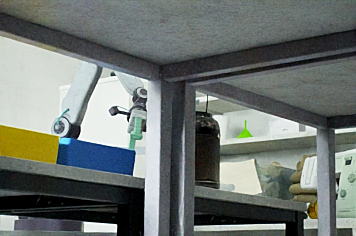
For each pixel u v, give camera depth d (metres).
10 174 1.456
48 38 1.457
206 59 1.636
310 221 2.950
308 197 3.561
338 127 2.220
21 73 3.745
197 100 2.700
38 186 1.506
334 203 2.218
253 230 3.137
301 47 1.499
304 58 1.512
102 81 3.738
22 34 1.409
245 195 2.036
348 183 3.082
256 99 1.958
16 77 3.719
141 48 1.588
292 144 3.715
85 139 3.761
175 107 1.738
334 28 1.436
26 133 1.509
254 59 1.561
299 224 2.248
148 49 1.594
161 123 1.684
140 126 2.395
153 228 1.650
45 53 3.878
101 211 2.422
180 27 1.447
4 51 3.677
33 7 1.351
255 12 1.356
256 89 1.925
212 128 2.251
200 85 1.780
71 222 2.575
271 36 1.492
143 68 1.662
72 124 2.651
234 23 1.418
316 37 1.482
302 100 2.038
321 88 1.902
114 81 3.701
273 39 1.511
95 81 2.661
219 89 1.837
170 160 1.696
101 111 3.724
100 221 2.411
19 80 3.731
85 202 1.789
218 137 2.271
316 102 2.058
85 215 2.364
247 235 3.566
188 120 1.726
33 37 1.429
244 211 2.044
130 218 1.695
